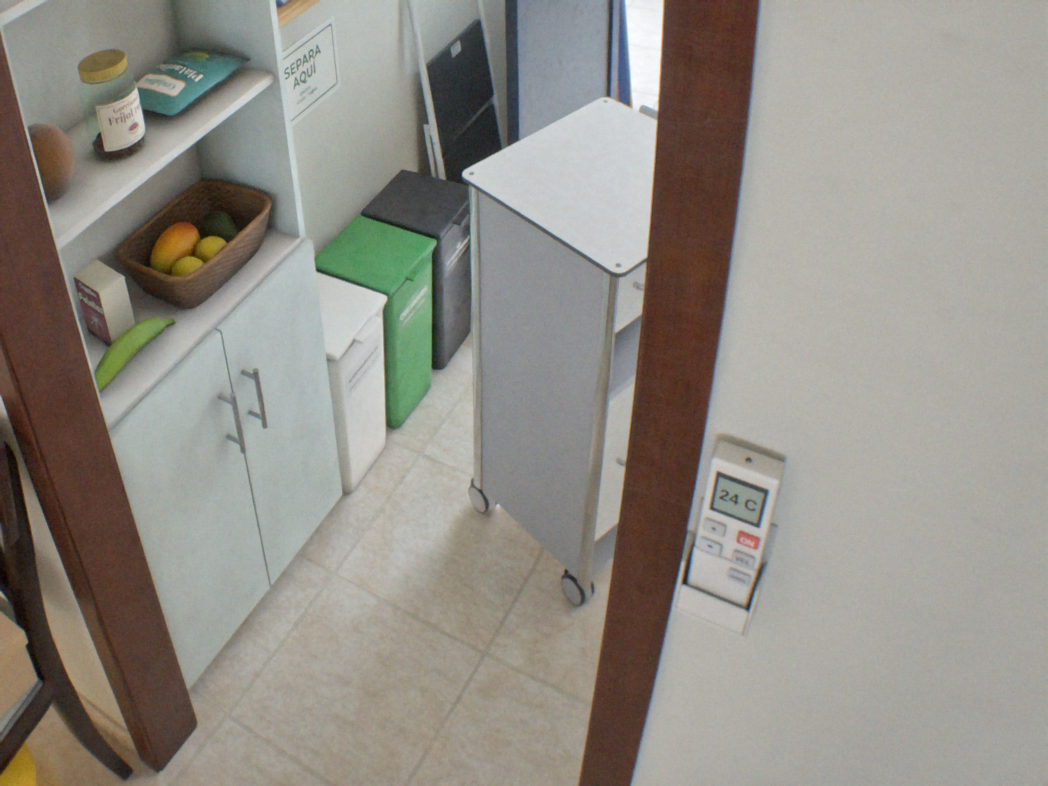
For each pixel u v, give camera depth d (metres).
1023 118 0.425
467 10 3.034
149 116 1.750
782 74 0.508
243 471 1.972
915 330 0.517
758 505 0.618
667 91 0.550
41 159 1.486
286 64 2.300
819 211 0.528
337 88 2.504
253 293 1.883
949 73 0.443
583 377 1.786
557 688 1.934
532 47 2.581
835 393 0.572
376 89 2.672
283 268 1.935
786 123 0.519
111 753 1.848
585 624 2.045
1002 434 0.503
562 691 1.926
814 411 0.589
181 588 1.879
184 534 1.848
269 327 1.936
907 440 0.550
